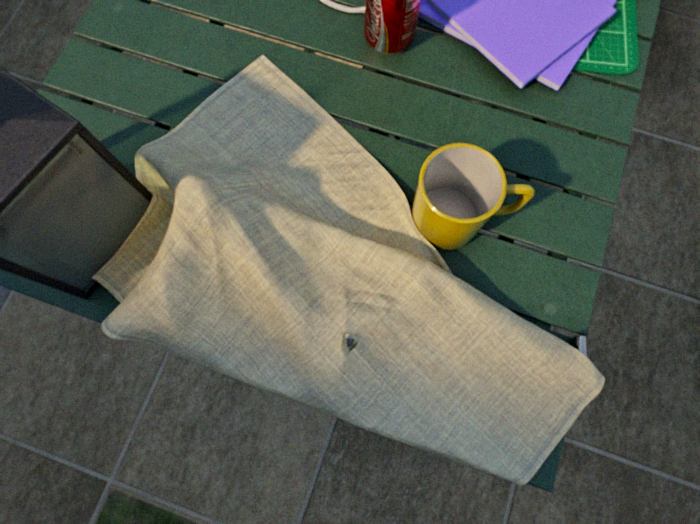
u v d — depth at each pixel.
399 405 0.503
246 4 0.651
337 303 0.500
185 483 1.172
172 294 0.464
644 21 0.642
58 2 1.562
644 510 1.165
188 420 1.212
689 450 1.203
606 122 0.600
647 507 1.167
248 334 0.511
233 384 1.237
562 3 0.623
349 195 0.572
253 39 0.635
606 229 0.561
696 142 1.441
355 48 0.631
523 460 0.489
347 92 0.612
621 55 0.625
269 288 0.481
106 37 0.636
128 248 0.545
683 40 1.541
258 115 0.602
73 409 1.217
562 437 0.498
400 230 0.559
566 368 0.498
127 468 1.181
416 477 1.181
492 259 0.551
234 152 0.584
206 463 1.185
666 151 1.432
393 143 0.592
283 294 0.482
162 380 1.238
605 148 0.590
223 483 1.173
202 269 0.478
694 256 1.343
